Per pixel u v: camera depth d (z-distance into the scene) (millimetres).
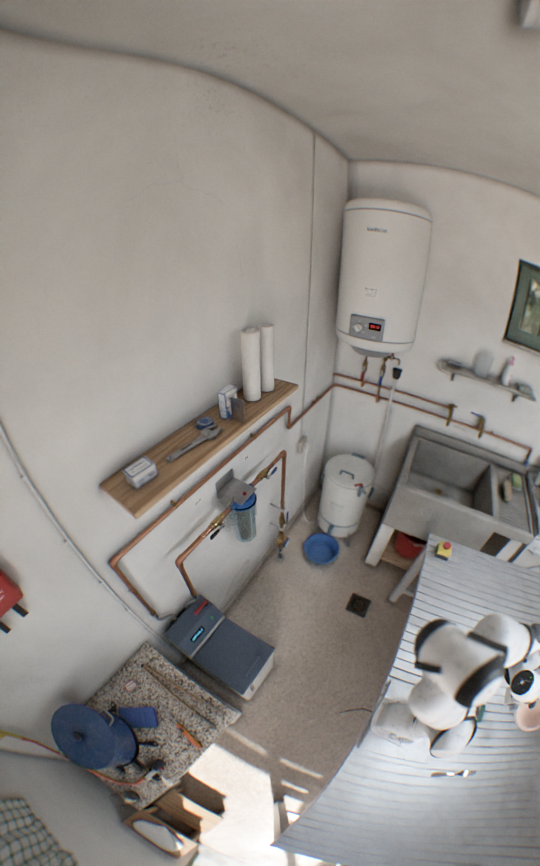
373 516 2333
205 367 869
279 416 1383
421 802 294
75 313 463
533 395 1220
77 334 485
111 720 524
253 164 667
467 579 1079
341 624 1598
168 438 811
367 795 393
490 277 1125
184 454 752
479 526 1255
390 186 1135
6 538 436
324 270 1345
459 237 1106
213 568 1341
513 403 1374
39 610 527
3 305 324
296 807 618
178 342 739
